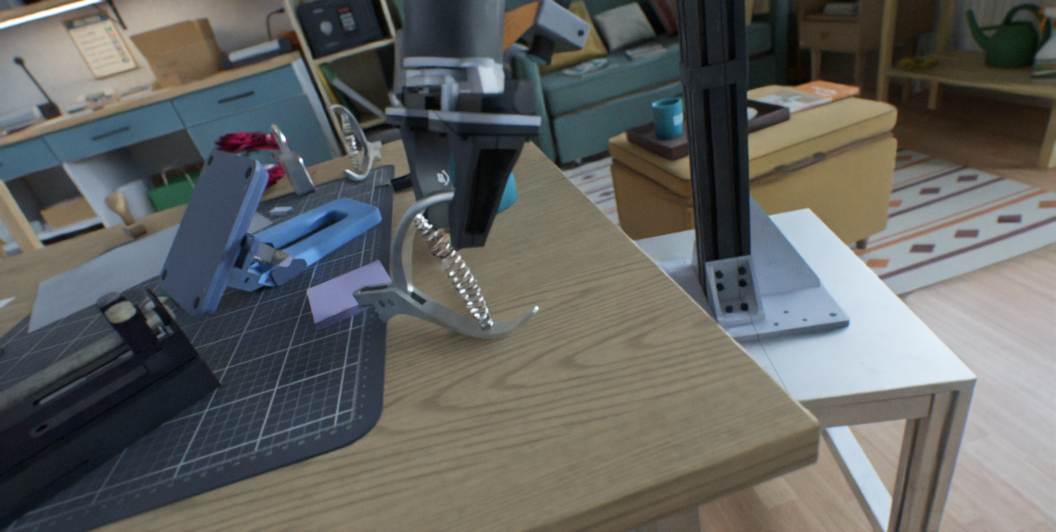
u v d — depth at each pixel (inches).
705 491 9.90
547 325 14.43
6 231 104.52
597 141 105.73
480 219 12.08
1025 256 55.07
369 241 22.52
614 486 9.68
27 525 12.45
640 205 63.61
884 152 55.56
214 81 95.43
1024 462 37.40
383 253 21.07
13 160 94.79
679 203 54.55
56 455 12.95
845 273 30.08
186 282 20.19
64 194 119.54
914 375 23.04
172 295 20.71
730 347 12.02
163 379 14.63
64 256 32.80
